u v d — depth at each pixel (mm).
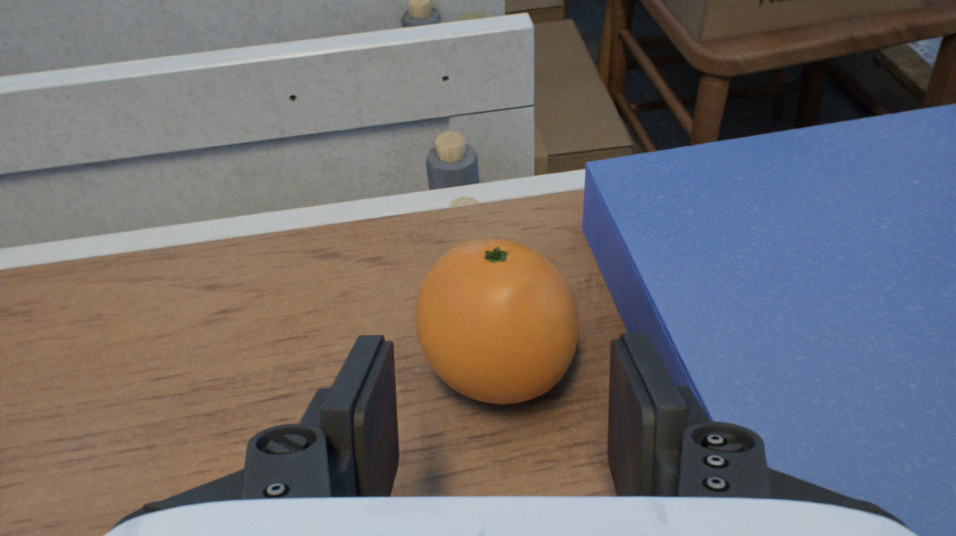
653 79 1223
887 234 238
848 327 212
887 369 201
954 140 270
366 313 270
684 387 150
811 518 84
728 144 276
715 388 200
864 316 215
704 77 1012
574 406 237
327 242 298
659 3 1088
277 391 247
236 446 233
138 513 109
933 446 185
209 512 88
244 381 251
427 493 218
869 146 270
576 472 221
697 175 264
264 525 84
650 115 1688
